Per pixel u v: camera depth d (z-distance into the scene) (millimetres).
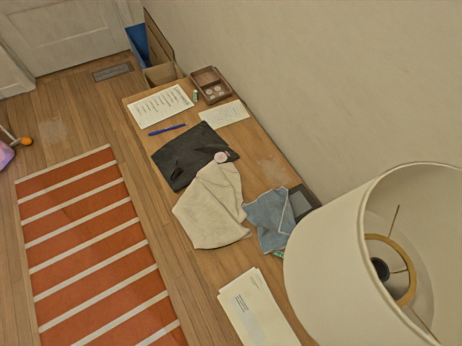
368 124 508
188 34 1258
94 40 2074
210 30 1000
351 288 269
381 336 259
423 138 419
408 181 353
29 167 1677
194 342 1235
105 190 1607
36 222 1495
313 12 511
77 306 1291
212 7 900
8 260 1393
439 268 422
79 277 1357
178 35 1419
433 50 353
